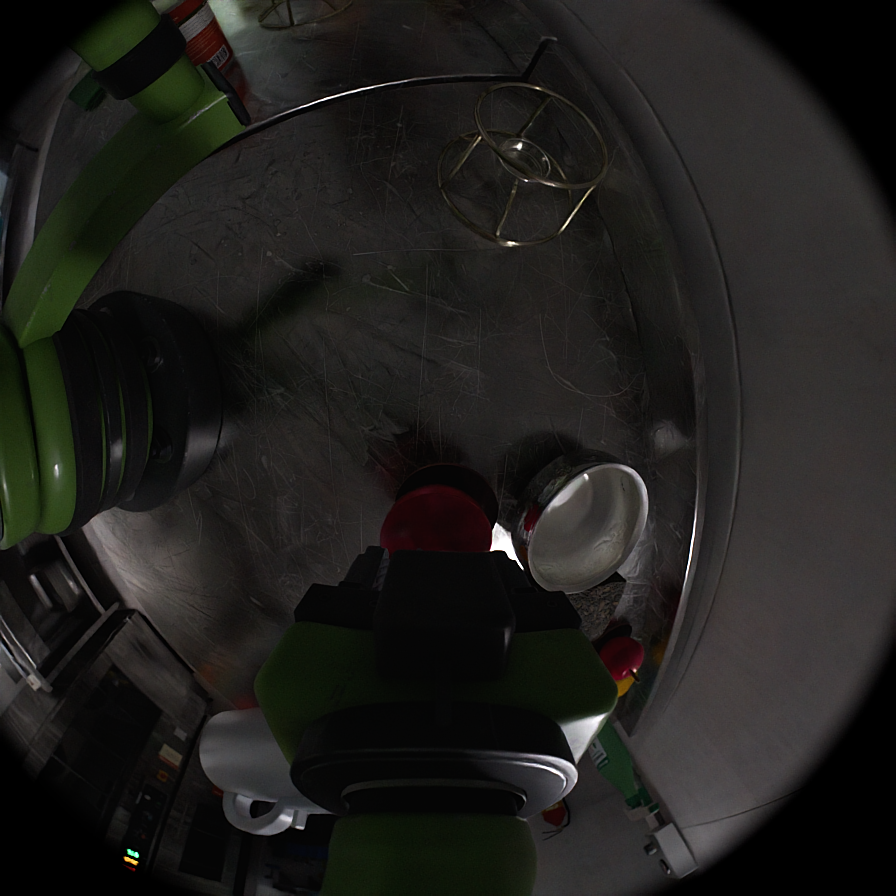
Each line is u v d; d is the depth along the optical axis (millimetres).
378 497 236
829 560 80
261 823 102
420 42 147
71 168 114
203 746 172
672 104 97
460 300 212
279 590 246
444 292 209
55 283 55
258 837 876
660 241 158
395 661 56
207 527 227
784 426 133
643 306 208
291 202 182
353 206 189
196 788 651
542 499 196
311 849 912
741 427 183
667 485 245
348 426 222
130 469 129
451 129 179
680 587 237
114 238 69
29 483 58
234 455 217
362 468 230
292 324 203
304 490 229
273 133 164
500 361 224
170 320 155
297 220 187
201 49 84
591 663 57
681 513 228
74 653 619
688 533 220
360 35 138
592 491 254
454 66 159
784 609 122
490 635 55
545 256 210
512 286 213
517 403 231
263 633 256
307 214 186
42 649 426
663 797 227
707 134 90
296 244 191
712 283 168
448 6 128
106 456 108
